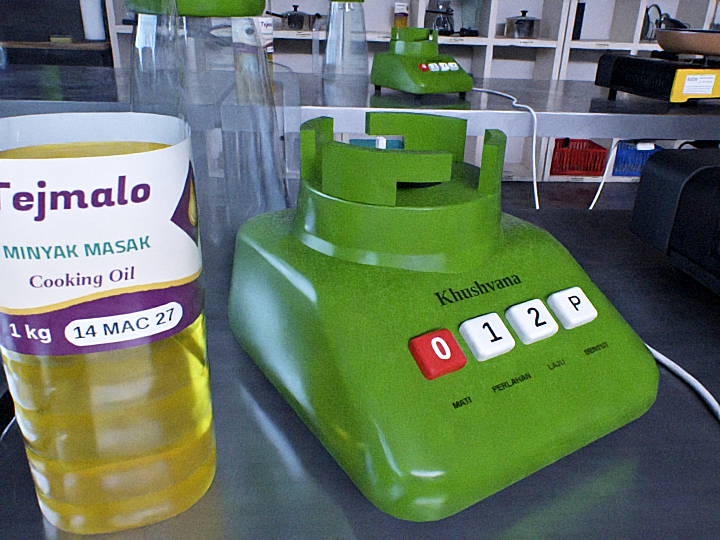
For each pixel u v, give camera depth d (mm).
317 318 278
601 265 538
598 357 305
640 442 321
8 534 253
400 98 1381
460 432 254
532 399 276
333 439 271
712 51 1401
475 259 314
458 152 375
